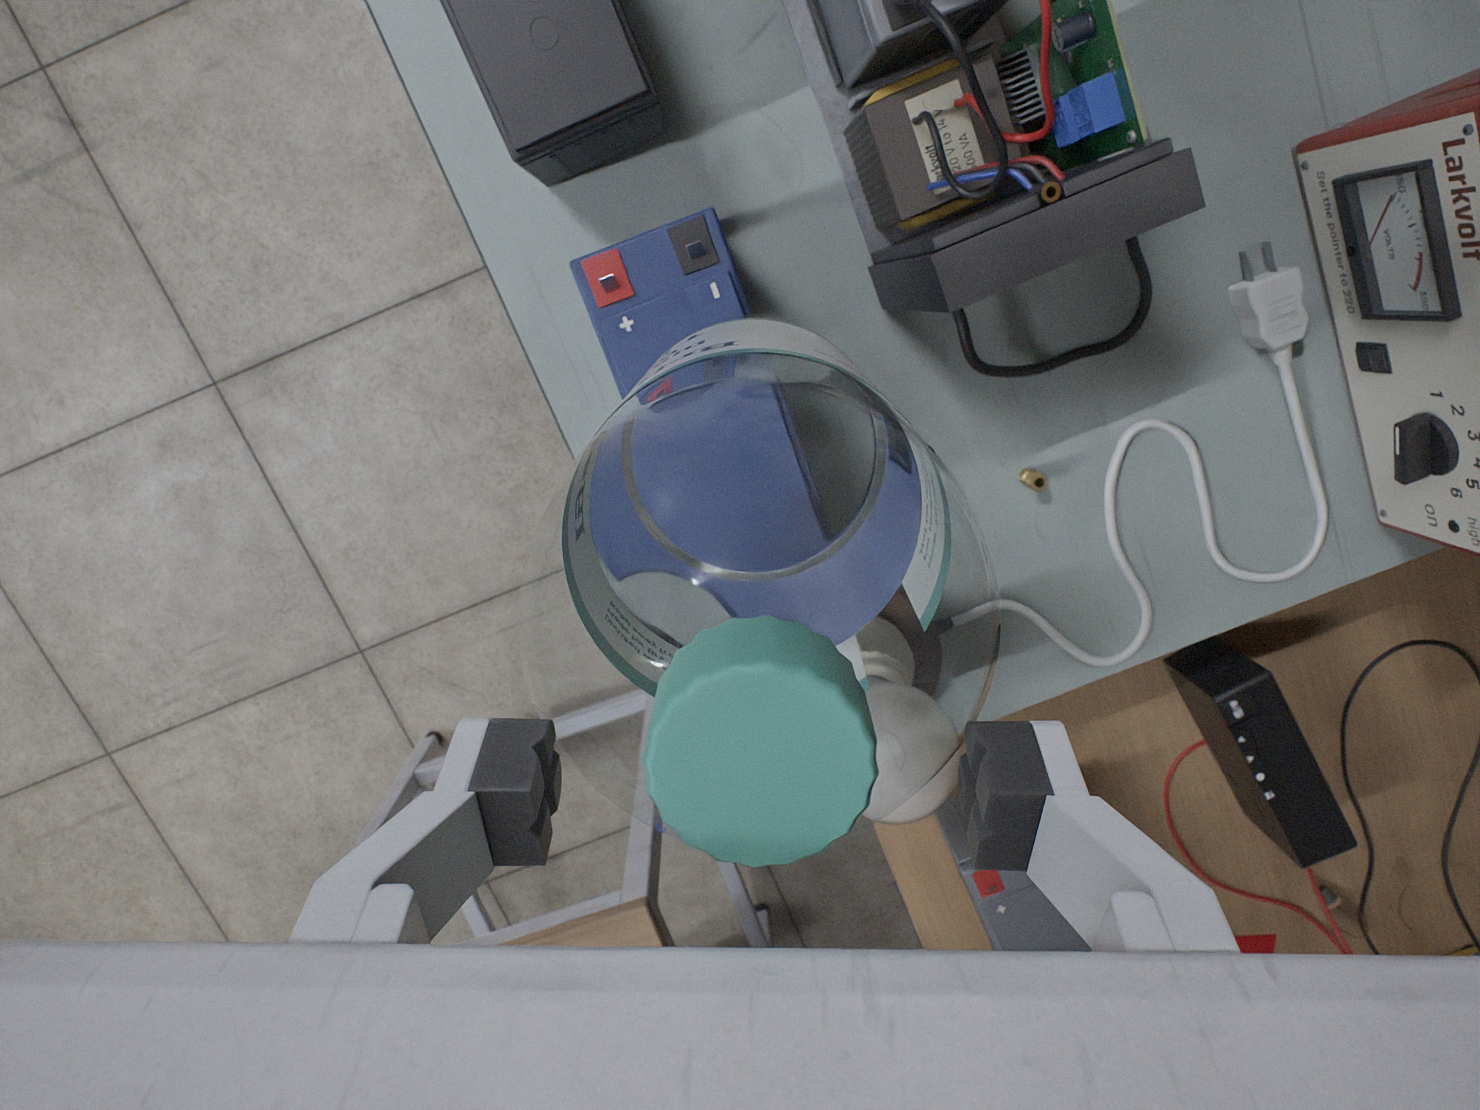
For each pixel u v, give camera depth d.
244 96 1.164
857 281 0.493
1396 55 0.475
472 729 0.152
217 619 1.332
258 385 1.252
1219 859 0.729
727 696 0.119
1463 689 0.700
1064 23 0.359
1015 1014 0.104
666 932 0.829
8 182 1.179
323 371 1.251
